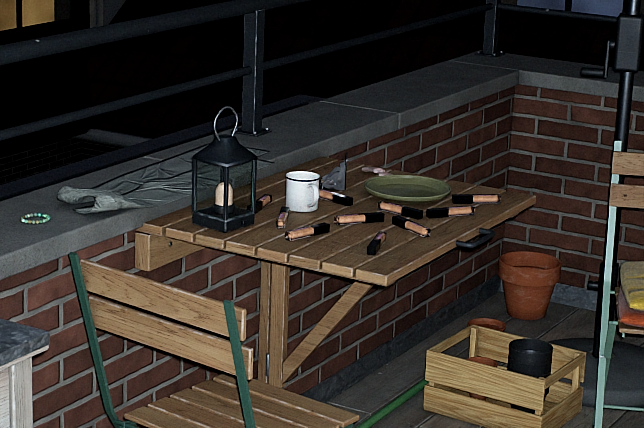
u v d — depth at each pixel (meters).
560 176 5.216
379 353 4.670
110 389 3.501
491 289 5.351
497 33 5.416
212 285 3.797
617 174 4.047
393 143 4.516
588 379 4.498
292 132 4.181
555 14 5.275
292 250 3.309
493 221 3.608
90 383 3.431
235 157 3.390
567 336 5.011
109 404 3.116
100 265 2.967
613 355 4.863
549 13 5.285
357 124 4.303
